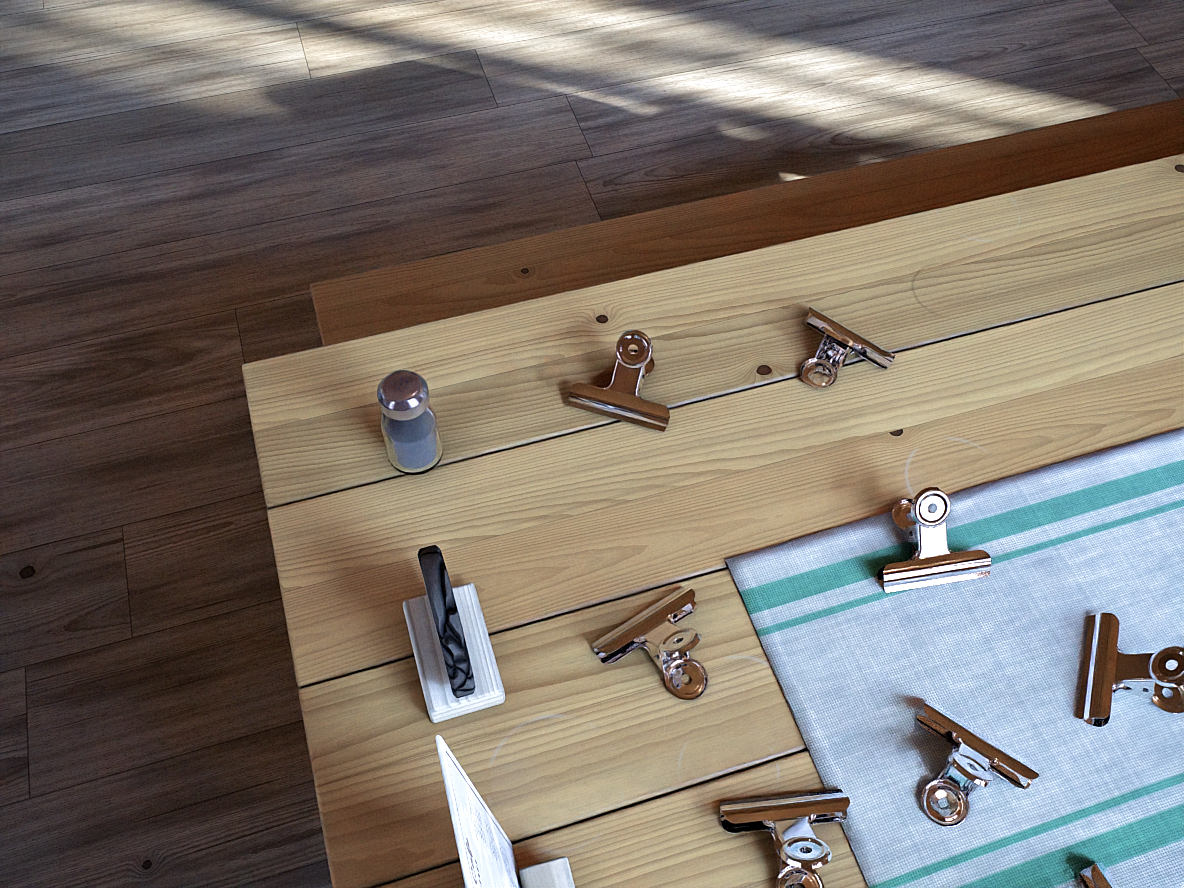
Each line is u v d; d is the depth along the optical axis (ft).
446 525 2.477
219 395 5.665
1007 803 2.157
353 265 6.180
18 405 5.601
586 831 2.113
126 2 7.449
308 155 6.664
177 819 4.488
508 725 2.225
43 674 4.816
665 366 2.740
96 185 6.482
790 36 7.410
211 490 5.351
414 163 6.647
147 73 7.049
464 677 2.035
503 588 2.394
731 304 2.857
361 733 2.209
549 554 2.442
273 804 4.530
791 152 6.777
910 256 2.966
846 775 2.180
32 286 6.041
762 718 2.245
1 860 4.385
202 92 6.960
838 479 2.569
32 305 5.967
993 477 2.582
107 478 5.375
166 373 5.735
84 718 4.712
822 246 2.979
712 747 2.209
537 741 2.208
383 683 2.268
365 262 6.195
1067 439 2.647
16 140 6.678
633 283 2.890
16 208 6.364
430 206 6.450
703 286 2.890
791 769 2.189
